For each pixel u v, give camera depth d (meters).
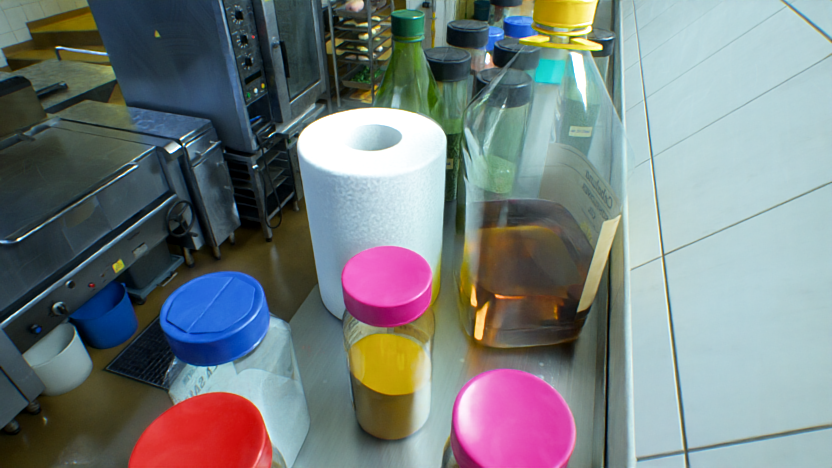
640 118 0.714
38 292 2.095
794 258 0.346
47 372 2.276
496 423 0.268
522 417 0.271
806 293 0.320
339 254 0.488
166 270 2.899
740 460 0.275
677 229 0.465
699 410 0.315
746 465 0.271
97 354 2.584
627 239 0.512
